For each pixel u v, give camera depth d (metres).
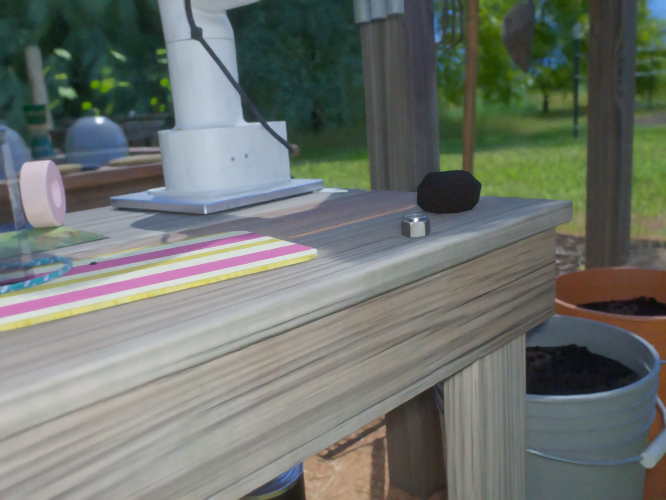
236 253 0.455
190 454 0.325
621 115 1.580
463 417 0.570
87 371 0.274
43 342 0.307
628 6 1.536
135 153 3.061
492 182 5.113
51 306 0.356
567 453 0.760
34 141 2.967
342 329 0.395
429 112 1.038
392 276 0.413
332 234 0.514
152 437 0.308
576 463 0.746
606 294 1.266
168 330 0.310
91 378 0.276
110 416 0.292
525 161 6.609
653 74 16.309
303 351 0.374
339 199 0.705
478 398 0.558
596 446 0.765
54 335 0.316
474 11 1.466
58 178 0.669
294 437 0.376
